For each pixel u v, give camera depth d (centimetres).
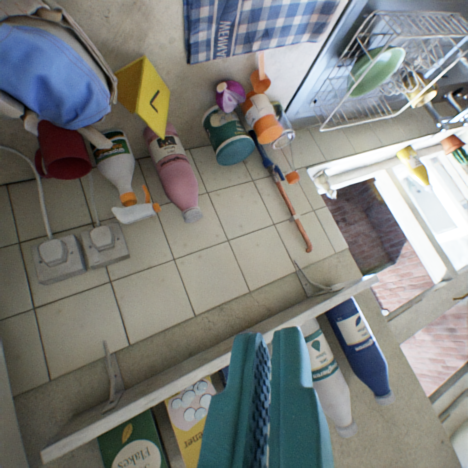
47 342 54.6
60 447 37.6
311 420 7.2
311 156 93.5
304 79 73.2
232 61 57.1
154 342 60.5
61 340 55.4
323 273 78.8
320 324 72.8
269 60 61.1
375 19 63.7
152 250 67.1
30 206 63.0
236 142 64.2
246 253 73.7
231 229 75.1
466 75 122.4
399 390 72.1
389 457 65.2
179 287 65.6
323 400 56.0
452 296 107.8
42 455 36.7
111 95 43.4
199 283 67.3
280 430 7.2
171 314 62.9
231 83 58.3
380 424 67.5
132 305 61.3
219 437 7.6
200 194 76.6
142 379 57.3
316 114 84.9
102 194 68.7
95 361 56.2
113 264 63.3
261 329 57.0
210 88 61.7
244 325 67.2
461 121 122.3
